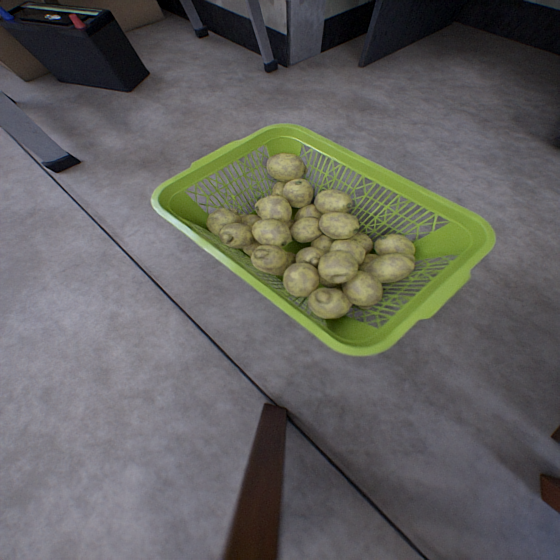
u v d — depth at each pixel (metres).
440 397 0.395
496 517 0.334
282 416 0.360
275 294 0.265
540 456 0.361
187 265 0.502
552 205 0.542
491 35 0.834
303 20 0.680
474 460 0.360
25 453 0.376
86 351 0.436
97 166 0.623
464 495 0.344
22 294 0.484
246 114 0.693
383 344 0.241
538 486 0.347
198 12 0.848
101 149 0.648
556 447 0.364
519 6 0.751
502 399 0.391
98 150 0.646
